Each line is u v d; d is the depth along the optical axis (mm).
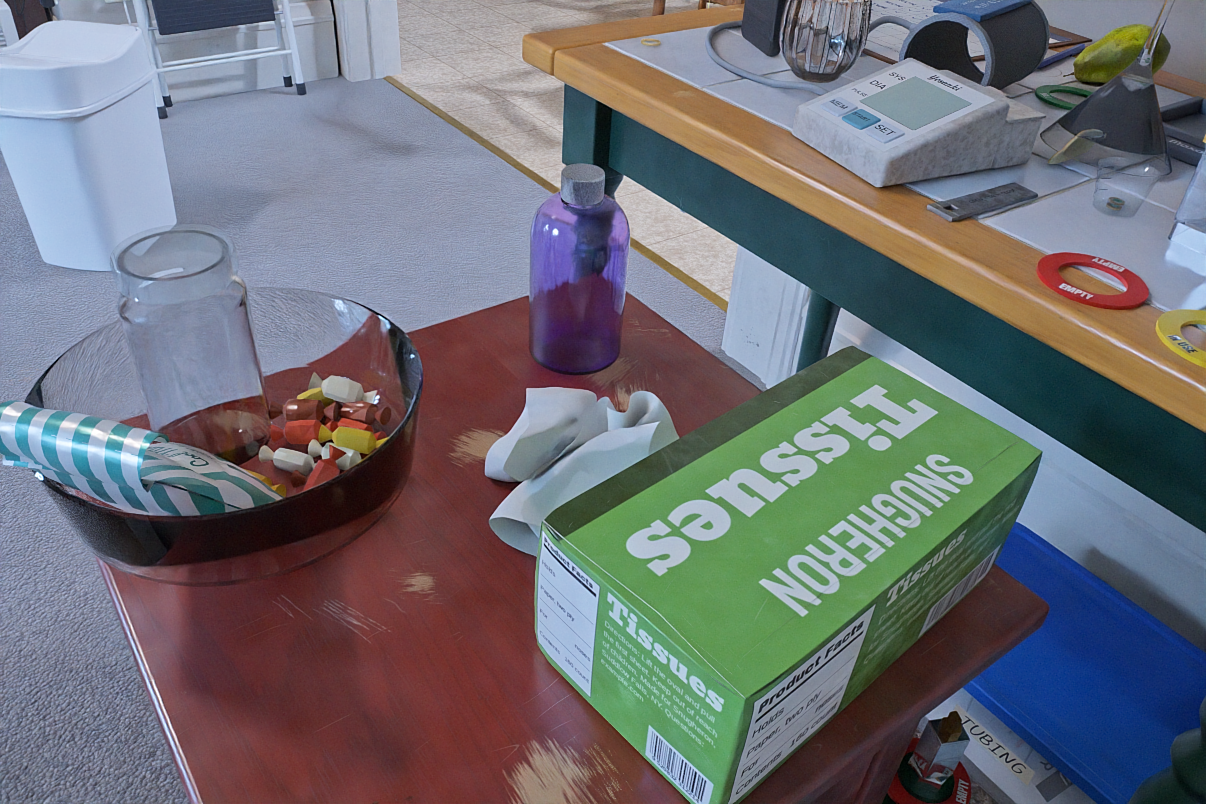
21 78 1721
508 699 418
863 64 960
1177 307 587
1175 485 608
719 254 2199
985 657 453
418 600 461
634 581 367
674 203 948
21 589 1294
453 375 612
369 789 380
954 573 436
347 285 1997
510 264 2107
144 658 424
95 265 1980
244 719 402
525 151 2629
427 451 551
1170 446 602
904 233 658
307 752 391
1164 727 1018
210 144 2560
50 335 1791
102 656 1214
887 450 440
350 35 2933
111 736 1122
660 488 410
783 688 343
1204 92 961
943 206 678
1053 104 891
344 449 519
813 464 429
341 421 539
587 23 3704
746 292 1759
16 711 1141
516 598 465
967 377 719
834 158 740
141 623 439
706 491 410
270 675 421
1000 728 1127
